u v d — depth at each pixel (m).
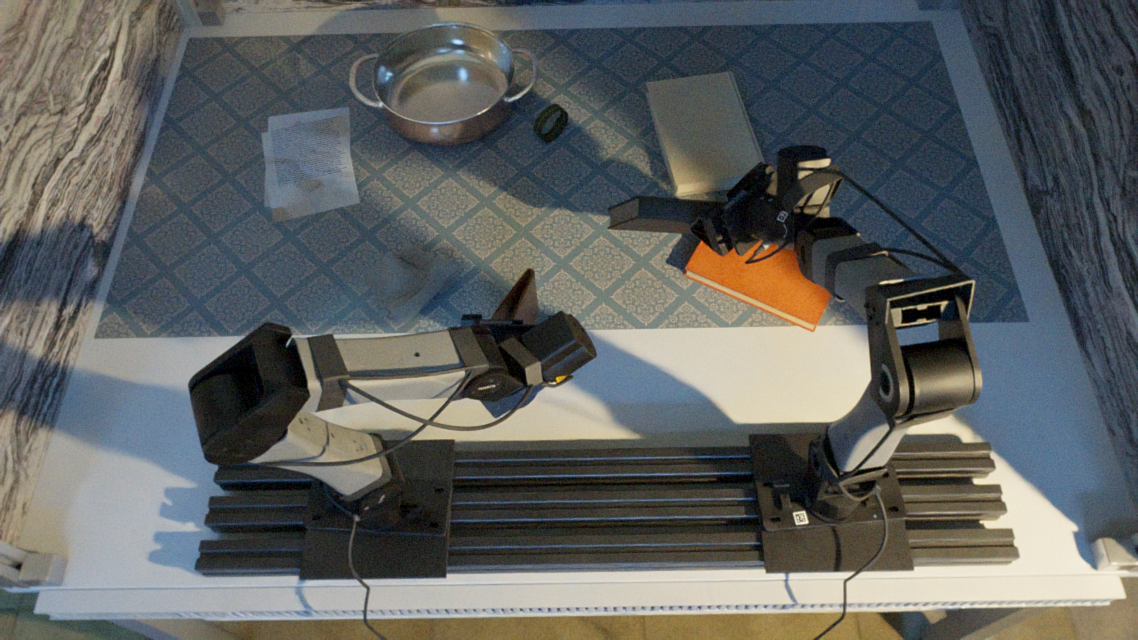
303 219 1.449
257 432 0.790
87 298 1.354
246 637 1.827
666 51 1.637
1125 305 1.182
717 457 1.178
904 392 0.776
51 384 1.258
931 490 1.146
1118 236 1.194
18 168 1.192
